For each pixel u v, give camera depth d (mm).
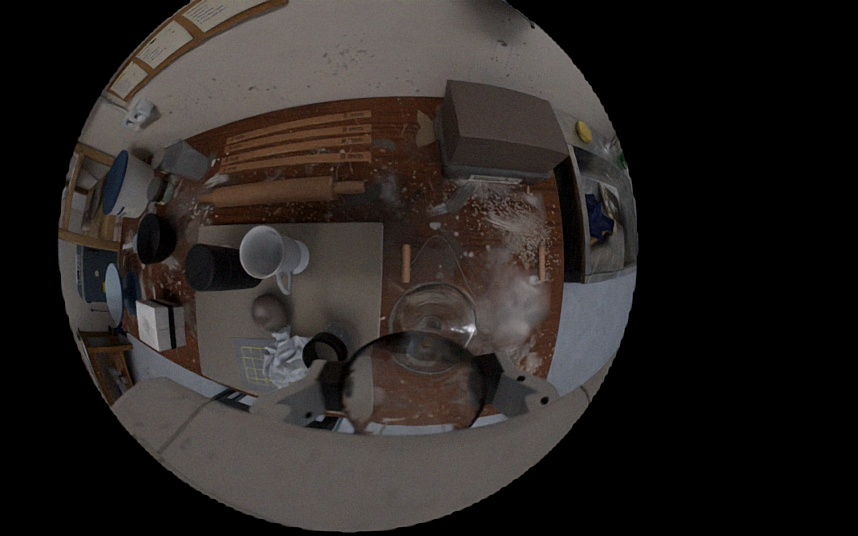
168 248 552
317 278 468
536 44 195
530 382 54
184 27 195
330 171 520
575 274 372
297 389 77
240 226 518
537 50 214
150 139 604
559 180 449
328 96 533
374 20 284
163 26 137
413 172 482
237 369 484
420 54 363
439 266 451
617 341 678
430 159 477
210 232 537
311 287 468
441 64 380
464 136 303
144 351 1634
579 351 898
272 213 538
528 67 287
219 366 496
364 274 450
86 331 1174
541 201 413
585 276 326
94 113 244
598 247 445
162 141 643
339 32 321
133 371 1697
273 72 429
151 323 461
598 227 427
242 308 496
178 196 622
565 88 273
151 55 220
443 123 414
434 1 207
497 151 325
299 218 522
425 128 487
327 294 460
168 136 622
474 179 442
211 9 178
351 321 445
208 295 520
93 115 248
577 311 958
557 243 395
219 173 580
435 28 280
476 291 430
